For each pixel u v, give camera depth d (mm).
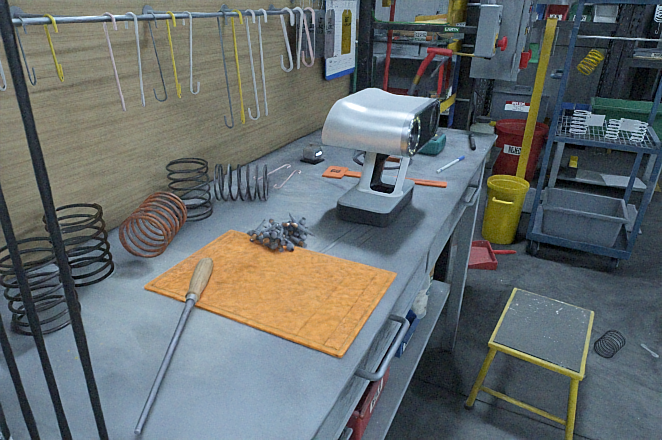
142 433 467
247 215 934
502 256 2604
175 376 538
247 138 1190
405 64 5776
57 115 722
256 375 542
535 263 2542
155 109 896
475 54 1462
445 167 1204
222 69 1048
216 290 687
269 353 575
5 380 527
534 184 3637
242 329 616
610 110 3183
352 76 6144
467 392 1697
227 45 1047
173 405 500
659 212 3197
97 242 821
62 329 608
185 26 922
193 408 497
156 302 665
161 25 868
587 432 1550
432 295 1731
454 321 1812
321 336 599
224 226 888
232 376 539
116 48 792
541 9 4471
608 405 1655
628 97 4887
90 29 742
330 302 666
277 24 1207
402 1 5511
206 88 1014
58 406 294
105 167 821
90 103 769
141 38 834
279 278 720
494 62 1616
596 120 2488
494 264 2456
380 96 912
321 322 625
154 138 909
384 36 4993
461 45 1741
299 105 1396
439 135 1339
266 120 1252
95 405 270
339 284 708
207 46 990
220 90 1057
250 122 1187
